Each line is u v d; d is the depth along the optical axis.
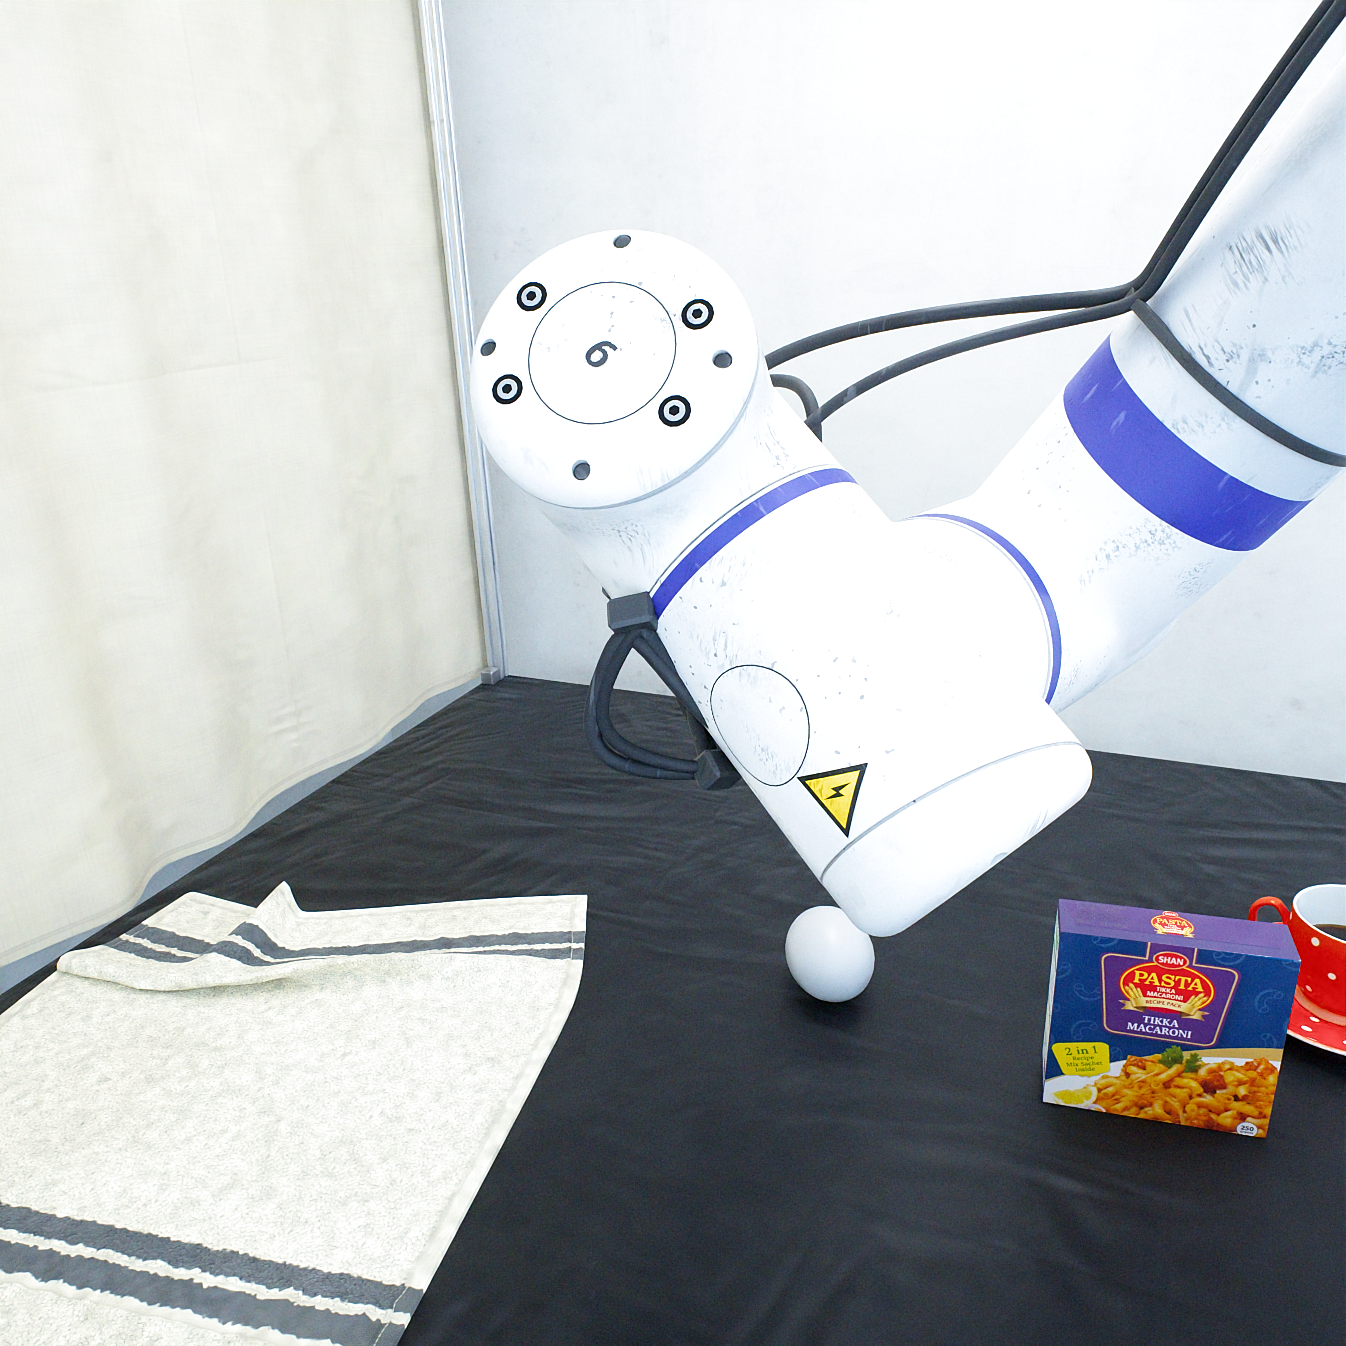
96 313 0.881
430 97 1.204
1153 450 0.394
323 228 1.118
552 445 0.356
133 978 0.844
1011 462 0.454
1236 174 1.041
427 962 0.837
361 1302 0.587
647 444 0.349
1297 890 0.921
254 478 1.071
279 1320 0.579
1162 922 0.664
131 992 0.846
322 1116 0.716
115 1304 0.592
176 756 1.015
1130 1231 0.615
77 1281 0.606
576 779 1.166
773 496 0.373
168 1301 0.592
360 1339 0.567
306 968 0.832
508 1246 0.621
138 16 0.900
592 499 0.357
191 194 0.965
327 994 0.834
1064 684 0.424
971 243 1.151
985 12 1.075
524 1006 0.812
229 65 0.977
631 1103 0.721
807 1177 0.659
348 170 1.149
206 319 0.998
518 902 0.942
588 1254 0.614
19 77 0.808
